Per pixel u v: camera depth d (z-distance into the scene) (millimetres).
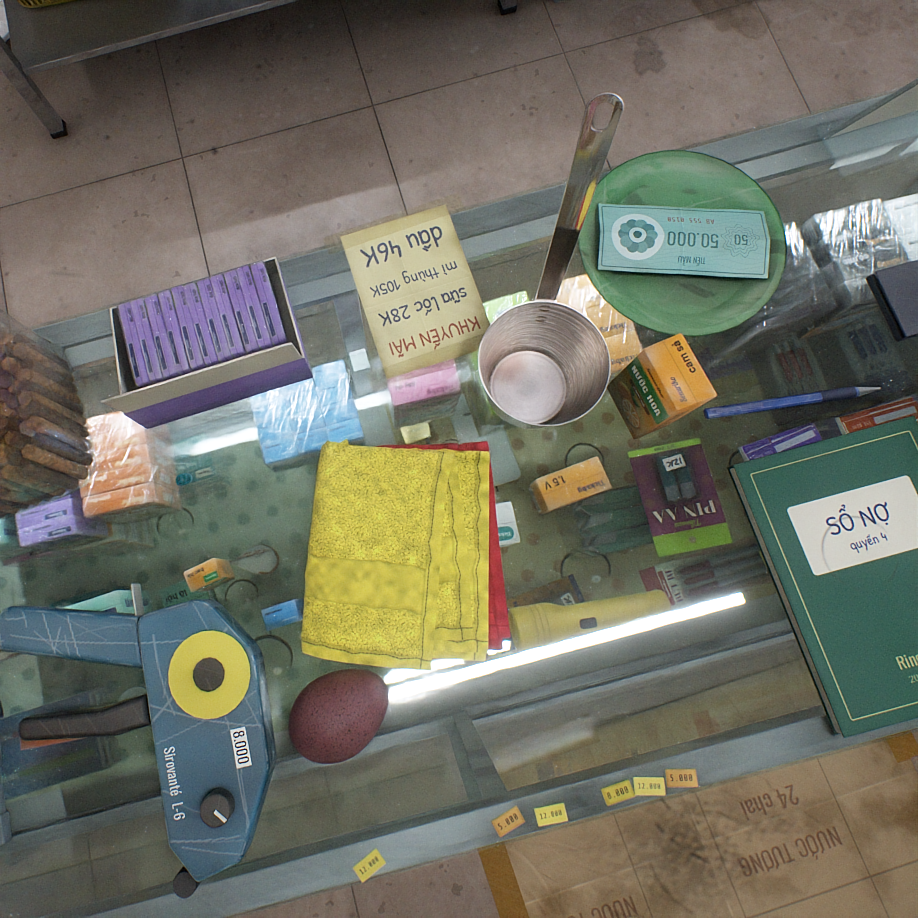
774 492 618
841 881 1337
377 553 609
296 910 1387
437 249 707
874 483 615
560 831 1386
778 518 613
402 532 612
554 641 817
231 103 1830
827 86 1734
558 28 1821
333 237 1722
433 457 612
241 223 1747
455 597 601
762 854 1356
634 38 1800
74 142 1833
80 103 1860
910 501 610
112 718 592
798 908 1331
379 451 616
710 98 1746
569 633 821
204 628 597
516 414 662
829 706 581
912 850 1342
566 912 1353
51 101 1867
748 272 662
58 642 606
